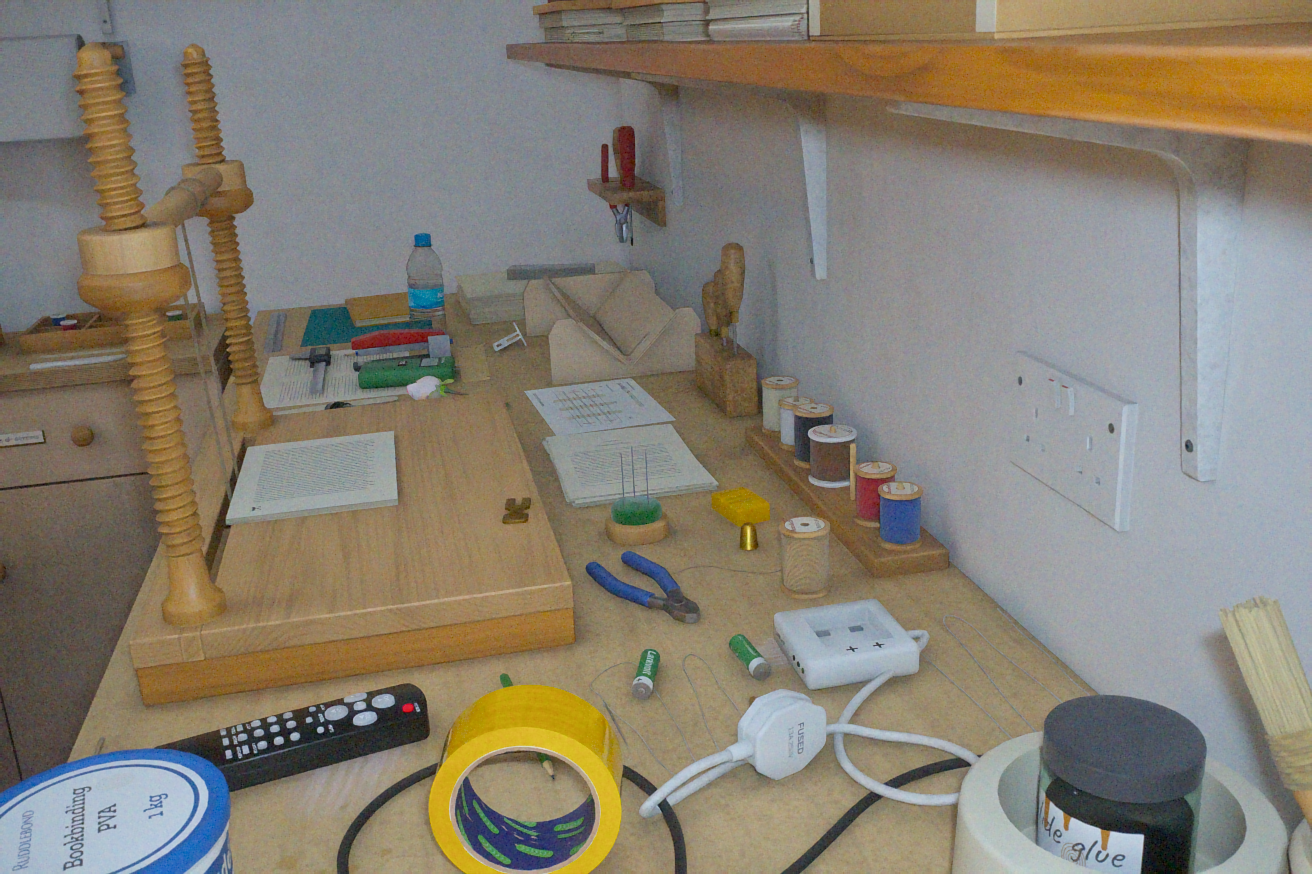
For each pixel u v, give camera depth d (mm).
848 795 762
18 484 1974
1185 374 699
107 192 817
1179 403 738
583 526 1199
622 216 2211
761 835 729
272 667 919
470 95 2270
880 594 1026
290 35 2176
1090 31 495
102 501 2010
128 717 896
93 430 1974
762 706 775
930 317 1072
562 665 937
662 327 1674
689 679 906
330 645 924
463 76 2257
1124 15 496
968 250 987
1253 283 662
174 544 893
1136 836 561
